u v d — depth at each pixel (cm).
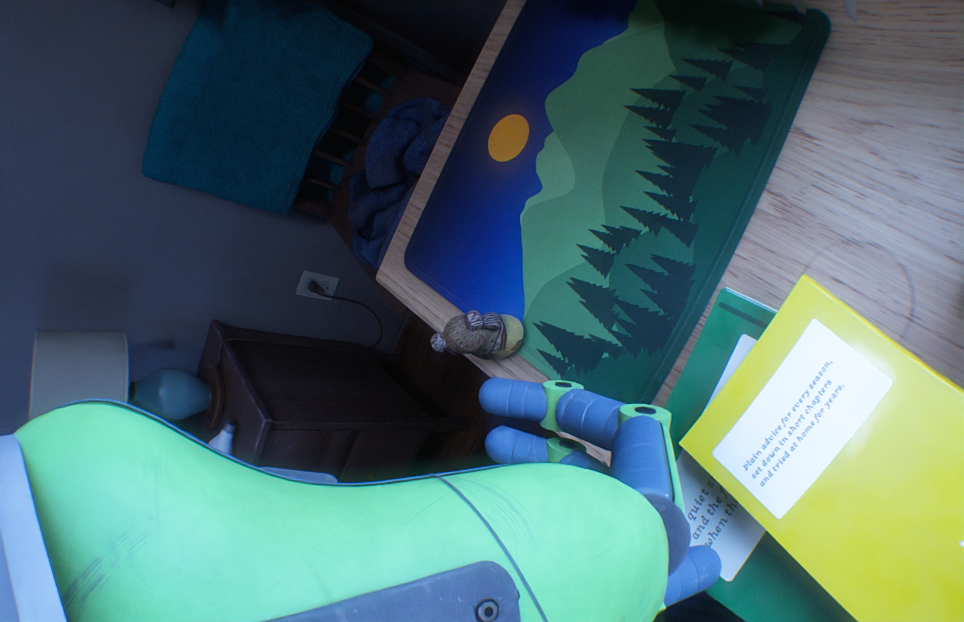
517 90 43.9
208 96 84.4
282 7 80.1
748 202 29.2
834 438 20.0
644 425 13.3
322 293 135.8
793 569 22.0
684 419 27.9
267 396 101.1
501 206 43.6
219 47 79.6
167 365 116.4
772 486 21.8
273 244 120.2
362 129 116.4
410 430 120.9
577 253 37.9
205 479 5.1
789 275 27.2
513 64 44.6
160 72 83.2
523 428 126.1
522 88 43.5
